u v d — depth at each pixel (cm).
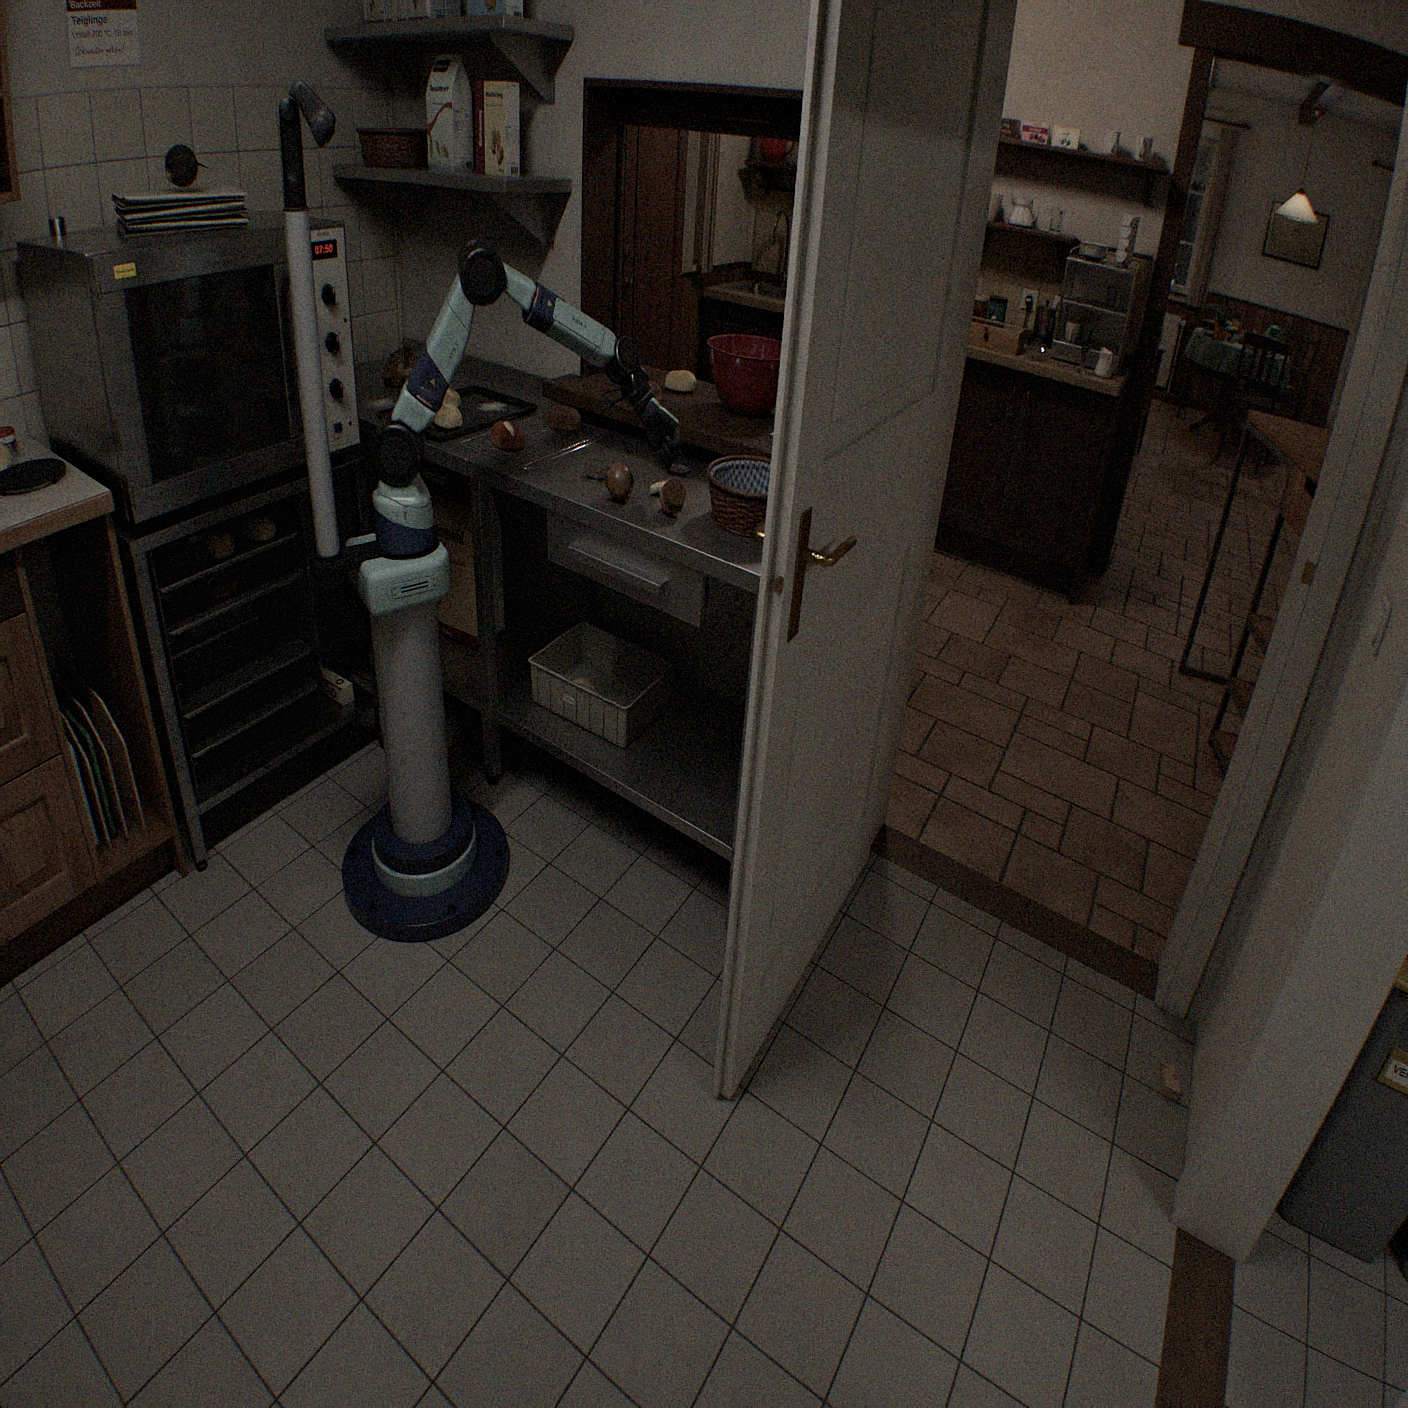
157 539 191.7
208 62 221.7
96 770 201.5
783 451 129.5
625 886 236.4
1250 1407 137.5
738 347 255.5
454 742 282.9
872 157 126.6
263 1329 139.5
